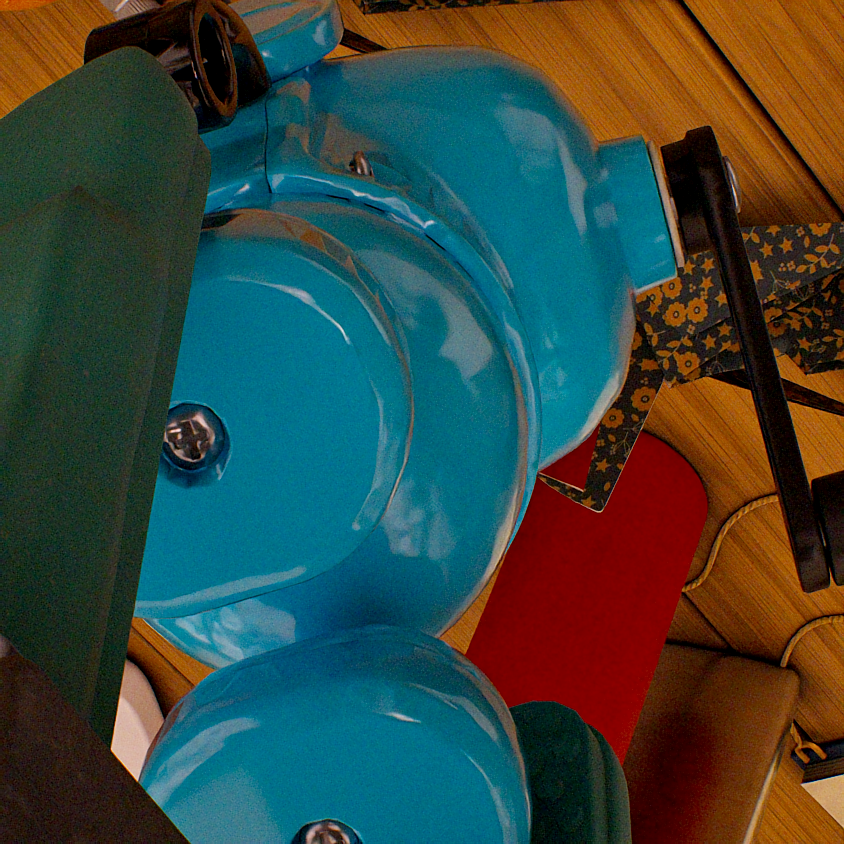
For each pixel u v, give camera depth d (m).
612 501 0.617
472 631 0.754
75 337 0.134
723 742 0.674
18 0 0.548
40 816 0.087
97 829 0.091
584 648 0.590
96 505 0.128
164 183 0.156
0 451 0.122
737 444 0.621
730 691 0.686
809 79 0.510
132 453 0.135
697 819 0.658
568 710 0.208
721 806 0.660
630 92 0.538
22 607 0.116
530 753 0.206
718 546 0.657
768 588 0.665
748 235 0.537
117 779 0.094
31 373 0.128
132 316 0.142
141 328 0.142
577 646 0.590
